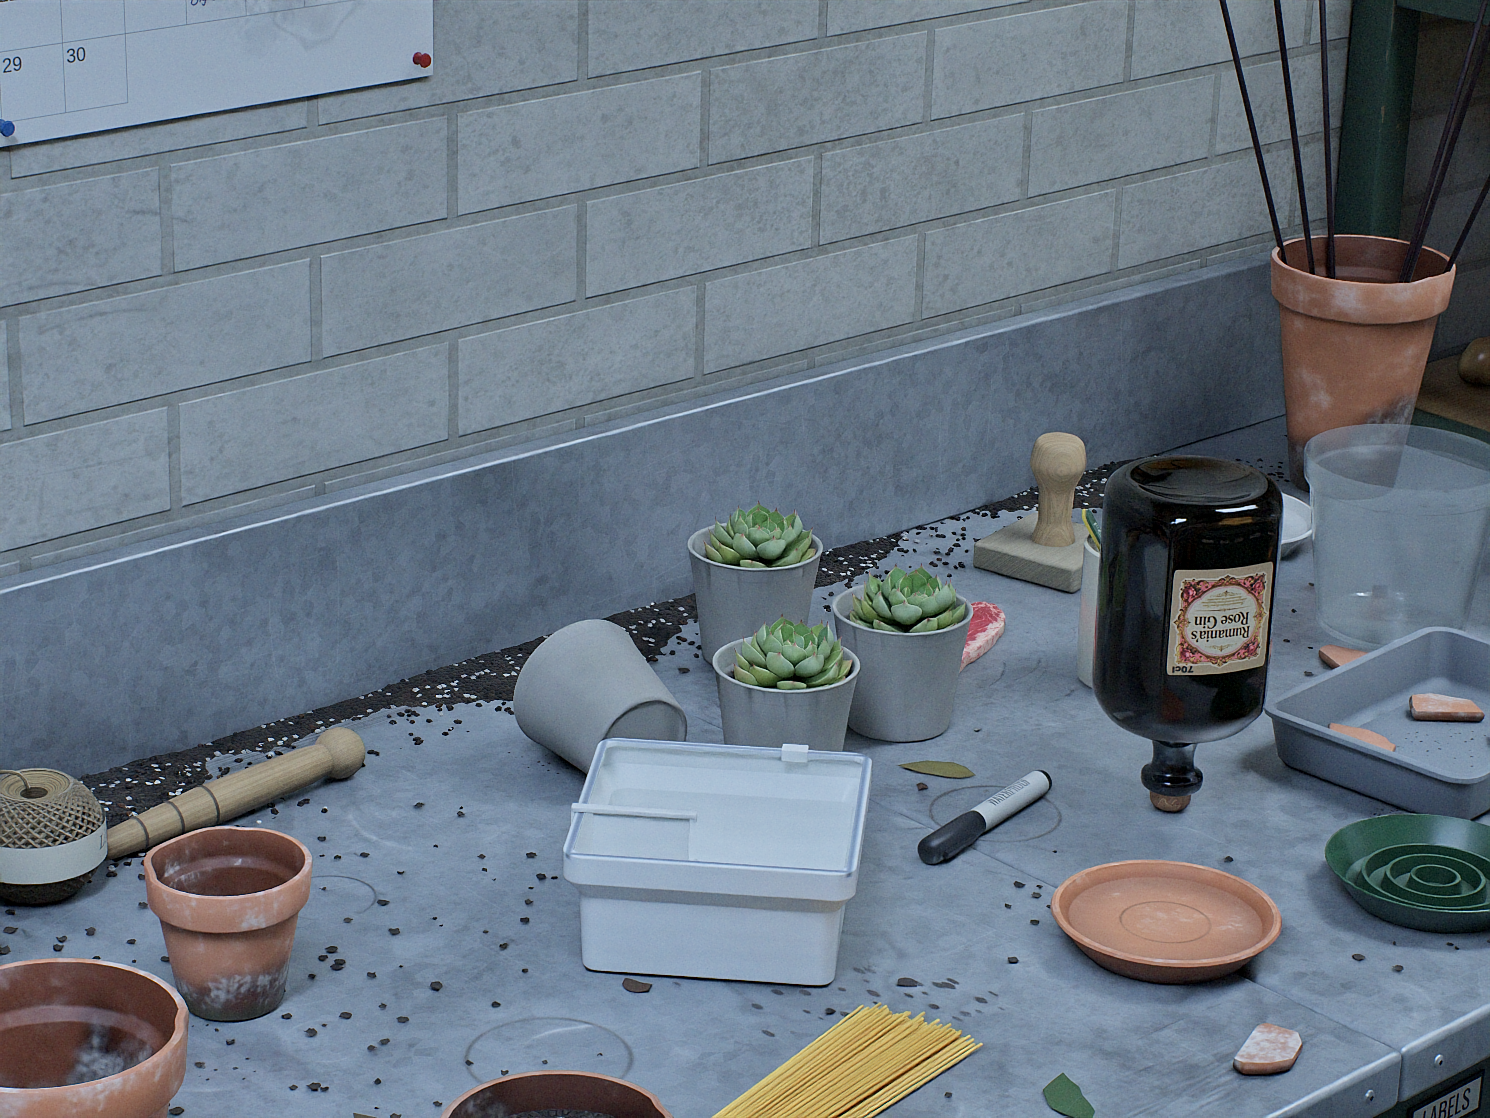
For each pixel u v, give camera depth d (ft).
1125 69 8.532
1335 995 6.193
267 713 7.154
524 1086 5.185
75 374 6.675
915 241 8.192
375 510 7.195
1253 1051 5.930
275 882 6.078
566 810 6.832
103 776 6.882
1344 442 8.580
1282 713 7.052
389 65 6.964
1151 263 8.819
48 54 6.416
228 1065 5.849
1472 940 6.411
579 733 6.842
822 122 7.866
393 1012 6.039
